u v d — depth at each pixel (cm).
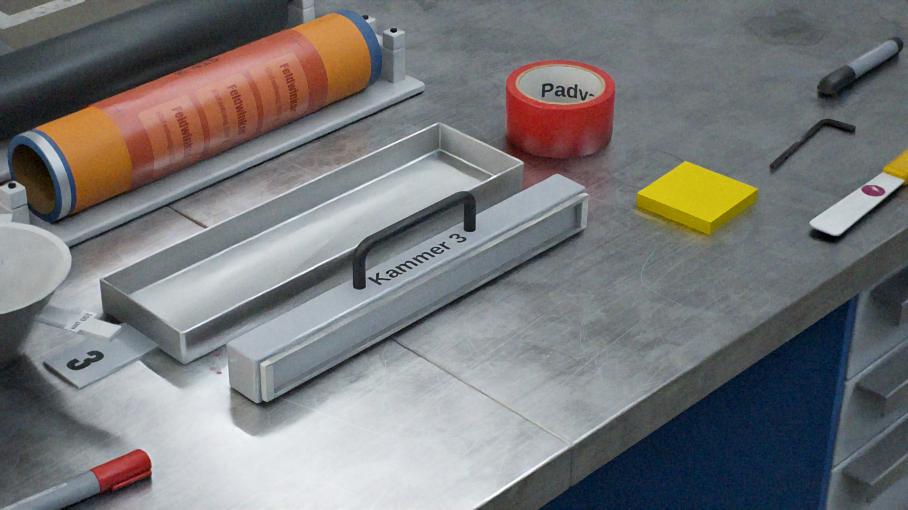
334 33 165.2
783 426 173.5
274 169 160.2
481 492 122.6
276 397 131.5
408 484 123.2
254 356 129.0
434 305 140.5
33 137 146.9
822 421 169.5
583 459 128.9
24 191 145.0
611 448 131.2
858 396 170.3
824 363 166.6
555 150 161.9
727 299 143.1
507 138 165.3
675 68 178.1
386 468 124.7
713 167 161.2
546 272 146.2
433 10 189.3
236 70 158.2
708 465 183.3
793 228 152.4
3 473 123.8
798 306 144.0
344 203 154.7
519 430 128.4
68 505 120.4
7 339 130.7
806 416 170.8
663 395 133.7
